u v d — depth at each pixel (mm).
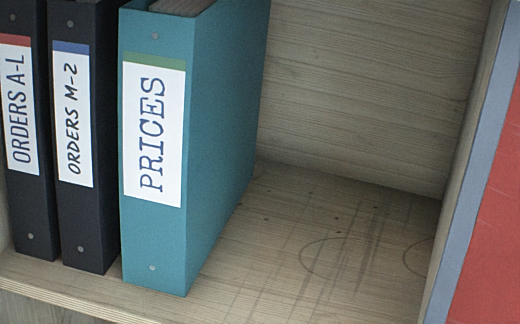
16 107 626
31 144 649
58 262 739
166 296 727
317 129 923
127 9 551
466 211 555
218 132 707
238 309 729
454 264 586
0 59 597
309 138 933
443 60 836
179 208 663
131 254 708
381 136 913
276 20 843
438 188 942
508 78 484
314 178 942
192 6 593
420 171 932
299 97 901
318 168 958
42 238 719
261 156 963
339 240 846
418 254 849
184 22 550
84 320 1010
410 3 801
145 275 721
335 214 885
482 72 609
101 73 604
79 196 676
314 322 732
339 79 876
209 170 709
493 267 1025
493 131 511
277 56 872
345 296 771
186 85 585
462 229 565
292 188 916
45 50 602
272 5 832
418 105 877
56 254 740
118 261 756
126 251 707
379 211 906
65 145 643
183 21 550
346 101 892
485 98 497
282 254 809
